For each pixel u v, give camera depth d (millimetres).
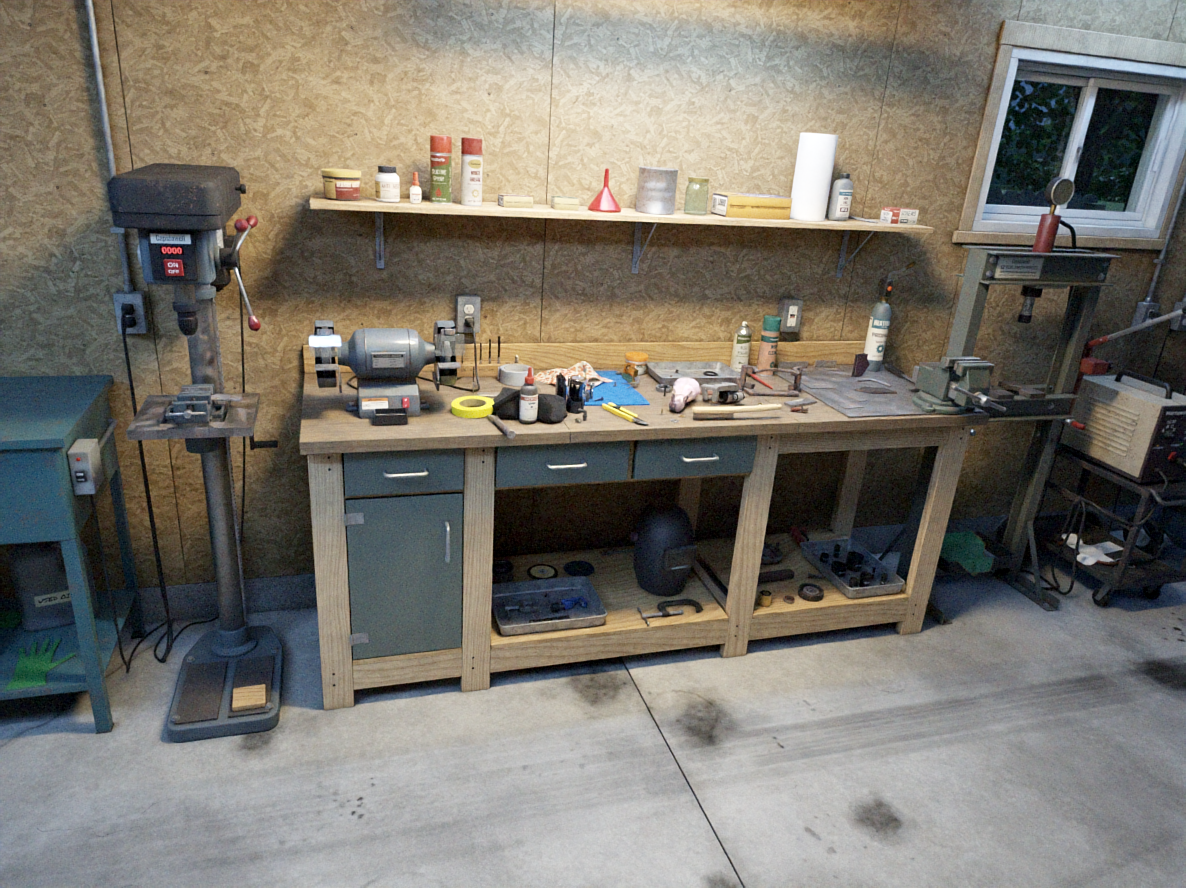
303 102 2429
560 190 2740
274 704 2458
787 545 3391
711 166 2860
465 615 2541
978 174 3165
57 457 2062
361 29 2404
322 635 2424
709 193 2894
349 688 2517
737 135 2846
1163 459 3252
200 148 2397
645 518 2918
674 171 2649
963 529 3853
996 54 3015
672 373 2980
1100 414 3415
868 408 2738
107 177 2357
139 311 2464
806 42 2796
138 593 2763
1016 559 3530
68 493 2109
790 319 3117
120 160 2351
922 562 3024
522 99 2602
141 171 2053
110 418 2520
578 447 2423
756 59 2768
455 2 2448
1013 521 3554
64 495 2100
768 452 2644
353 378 2677
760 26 2732
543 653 2680
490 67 2541
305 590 3003
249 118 2405
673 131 2777
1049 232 2974
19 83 2219
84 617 2230
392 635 2492
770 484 2693
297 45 2372
